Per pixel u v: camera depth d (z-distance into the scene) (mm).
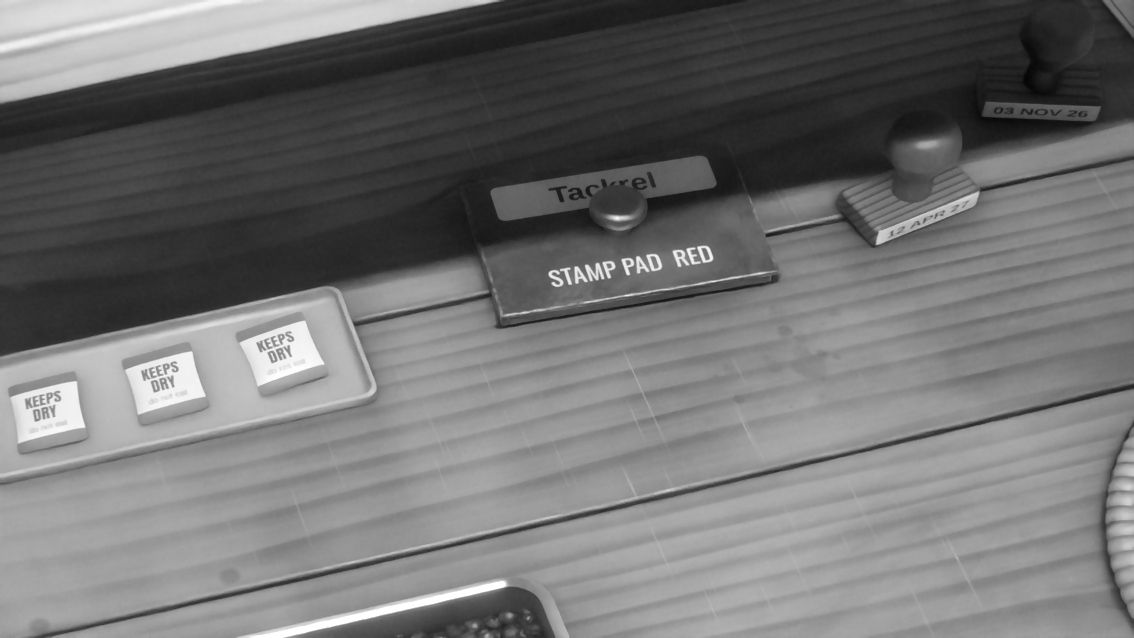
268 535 923
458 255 994
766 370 965
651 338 973
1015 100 1016
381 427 950
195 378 950
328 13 531
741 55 1052
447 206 1007
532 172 997
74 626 902
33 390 949
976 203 1010
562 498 933
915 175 957
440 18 1015
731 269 971
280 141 1026
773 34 1059
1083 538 923
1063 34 971
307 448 944
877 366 966
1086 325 977
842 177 1016
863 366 966
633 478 938
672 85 1043
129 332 963
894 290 986
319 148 1024
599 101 1038
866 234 989
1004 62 1026
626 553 920
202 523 926
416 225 1002
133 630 901
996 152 1024
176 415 944
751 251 976
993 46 1056
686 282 967
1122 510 913
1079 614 906
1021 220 1005
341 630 866
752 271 970
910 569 916
